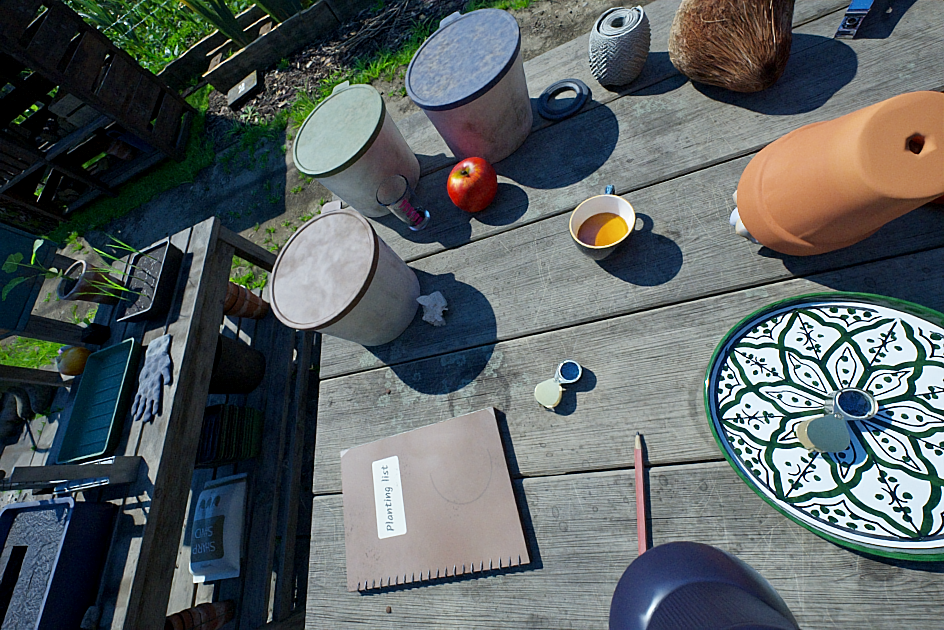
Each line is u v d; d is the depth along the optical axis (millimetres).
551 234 444
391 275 418
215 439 1145
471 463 376
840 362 293
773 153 292
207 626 965
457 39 450
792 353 306
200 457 1144
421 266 506
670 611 69
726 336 319
